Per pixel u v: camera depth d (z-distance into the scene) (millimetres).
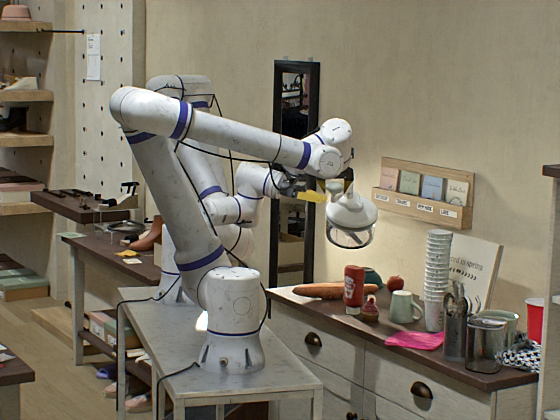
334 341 3697
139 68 6007
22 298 7359
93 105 6533
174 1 5646
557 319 3034
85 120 6668
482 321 3088
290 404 4000
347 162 3427
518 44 3467
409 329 3524
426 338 3389
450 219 3739
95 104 6504
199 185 3806
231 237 3949
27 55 7576
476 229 3702
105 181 6445
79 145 6788
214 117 3058
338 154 3178
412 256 4024
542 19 3369
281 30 4732
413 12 3923
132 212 6125
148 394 5263
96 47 6426
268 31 4829
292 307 3876
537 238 3451
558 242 2986
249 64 4999
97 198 6419
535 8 3392
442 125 3823
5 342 6346
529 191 3468
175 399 2909
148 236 5500
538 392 3062
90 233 5914
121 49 6100
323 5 4431
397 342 3342
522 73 3460
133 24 5947
